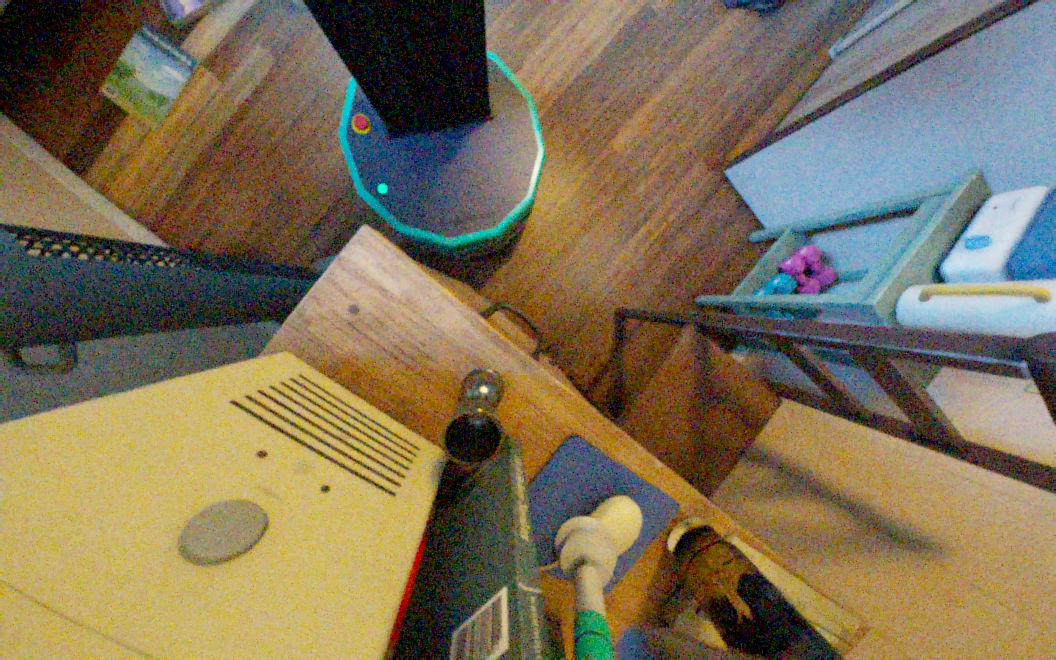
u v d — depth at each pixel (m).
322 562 0.113
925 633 0.418
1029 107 0.449
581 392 0.891
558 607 0.316
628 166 0.971
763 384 0.674
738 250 1.104
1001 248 0.469
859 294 0.590
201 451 0.114
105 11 0.640
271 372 0.180
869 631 0.466
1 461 0.069
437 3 0.373
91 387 0.397
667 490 0.312
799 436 0.776
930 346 0.264
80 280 0.259
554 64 0.872
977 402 0.542
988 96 0.477
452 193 0.665
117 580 0.071
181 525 0.091
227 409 0.138
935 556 0.464
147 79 0.688
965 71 0.475
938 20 0.625
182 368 0.535
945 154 0.585
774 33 0.975
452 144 0.646
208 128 0.742
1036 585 0.365
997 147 0.518
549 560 0.296
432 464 0.217
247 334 0.744
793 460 0.748
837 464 0.667
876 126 0.635
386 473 0.178
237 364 0.166
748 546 0.339
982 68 0.457
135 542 0.080
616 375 1.106
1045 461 0.429
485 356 0.249
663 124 0.966
